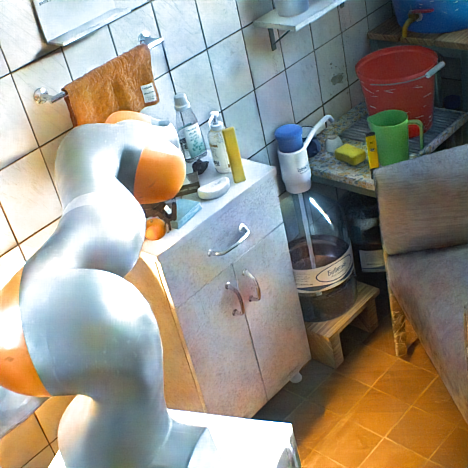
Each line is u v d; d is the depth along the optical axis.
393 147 2.527
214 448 1.236
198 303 2.164
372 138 2.462
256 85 2.591
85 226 1.195
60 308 1.033
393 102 2.619
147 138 1.401
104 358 1.038
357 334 2.829
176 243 2.032
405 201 2.305
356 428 2.481
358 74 2.647
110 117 1.777
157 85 2.292
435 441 2.379
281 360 2.517
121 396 1.081
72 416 1.178
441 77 3.325
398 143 2.521
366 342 2.787
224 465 1.275
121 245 1.217
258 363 2.434
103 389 1.068
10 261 2.013
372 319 2.797
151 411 1.133
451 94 3.336
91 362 1.035
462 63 2.709
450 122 2.741
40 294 1.052
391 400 2.545
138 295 1.098
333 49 2.830
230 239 2.191
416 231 2.345
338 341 2.672
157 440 1.172
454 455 2.324
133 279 2.173
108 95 2.075
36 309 1.040
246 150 2.637
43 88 2.018
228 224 2.169
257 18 2.515
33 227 2.113
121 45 2.165
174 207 1.975
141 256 2.066
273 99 2.669
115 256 1.214
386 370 2.659
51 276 1.082
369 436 2.446
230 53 2.469
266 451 1.335
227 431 1.389
